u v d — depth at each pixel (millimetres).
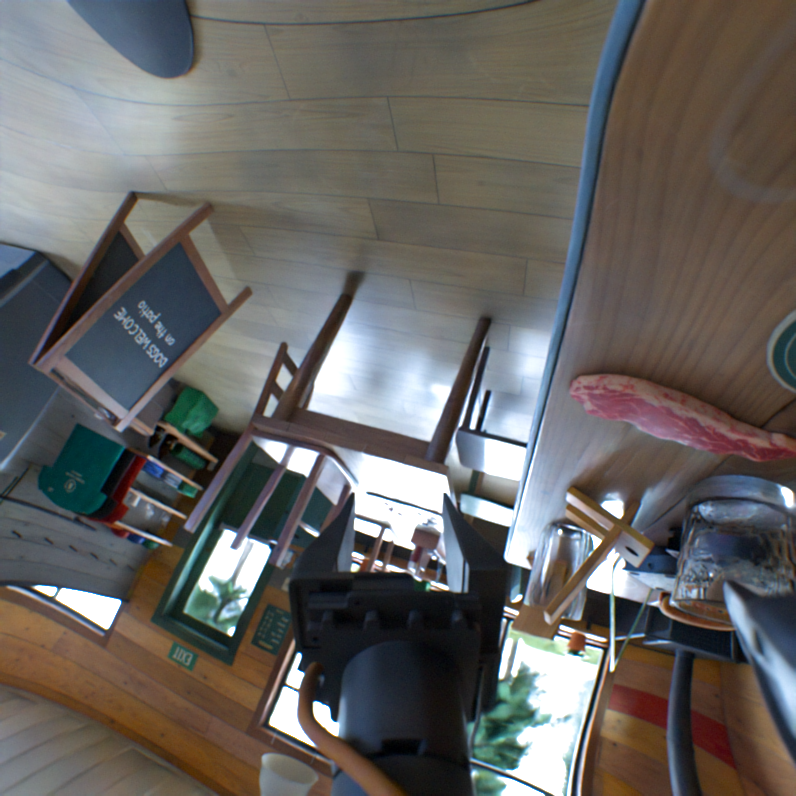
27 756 3558
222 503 4900
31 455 3147
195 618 4437
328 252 1826
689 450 299
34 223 2410
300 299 2204
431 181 1368
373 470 1728
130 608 4421
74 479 3269
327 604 205
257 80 1217
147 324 1831
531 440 370
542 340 1848
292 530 1552
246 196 1690
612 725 3318
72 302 1612
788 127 131
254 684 3913
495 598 225
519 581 2354
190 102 1356
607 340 236
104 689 4066
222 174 1617
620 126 139
